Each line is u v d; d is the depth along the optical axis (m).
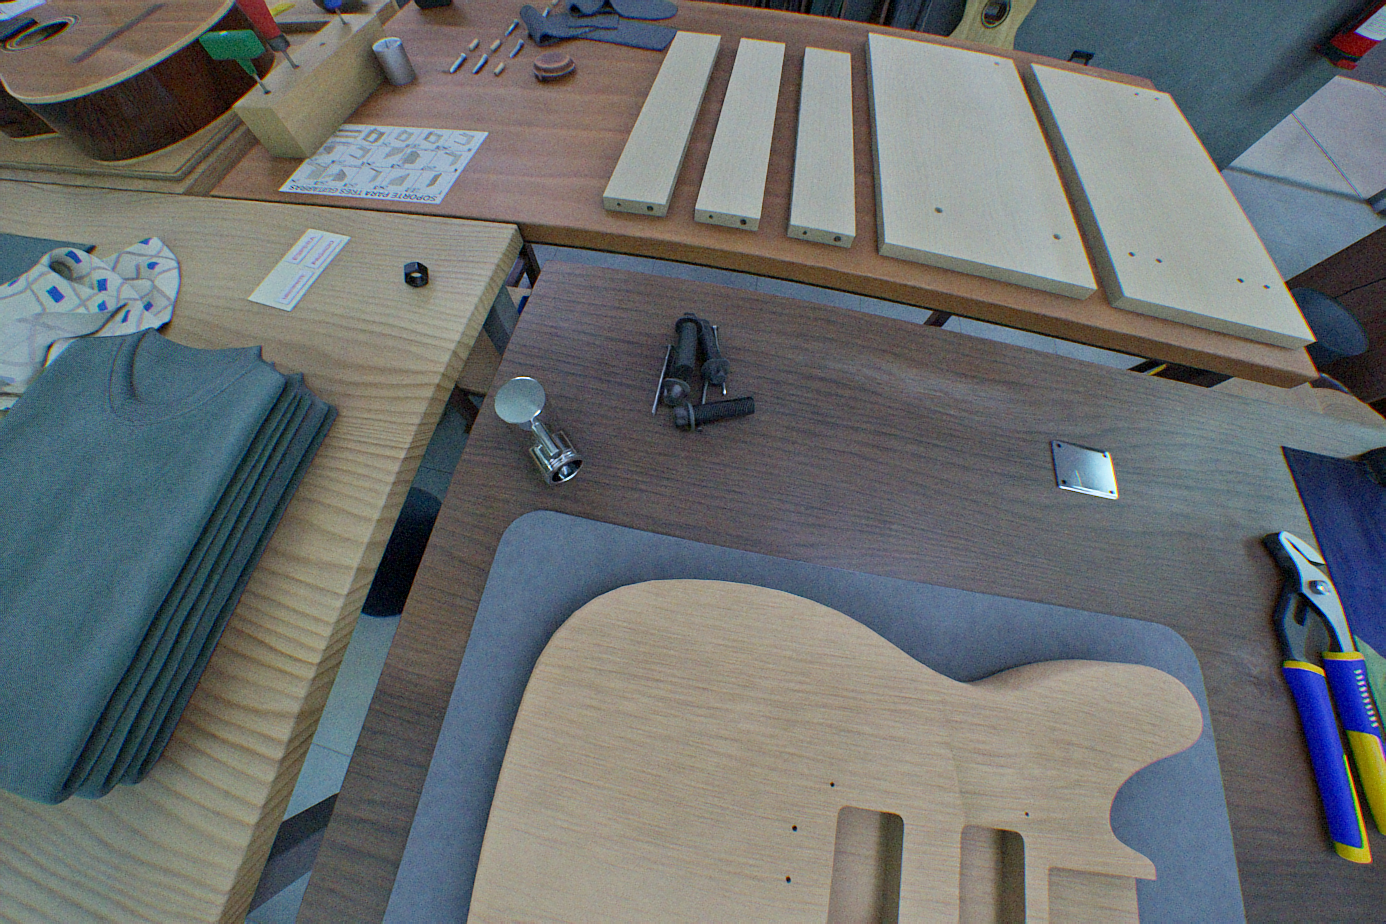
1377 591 0.310
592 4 0.689
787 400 0.383
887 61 0.609
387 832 0.253
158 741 0.262
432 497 0.880
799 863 0.214
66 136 0.488
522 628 0.305
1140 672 0.250
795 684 0.252
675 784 0.230
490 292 0.450
